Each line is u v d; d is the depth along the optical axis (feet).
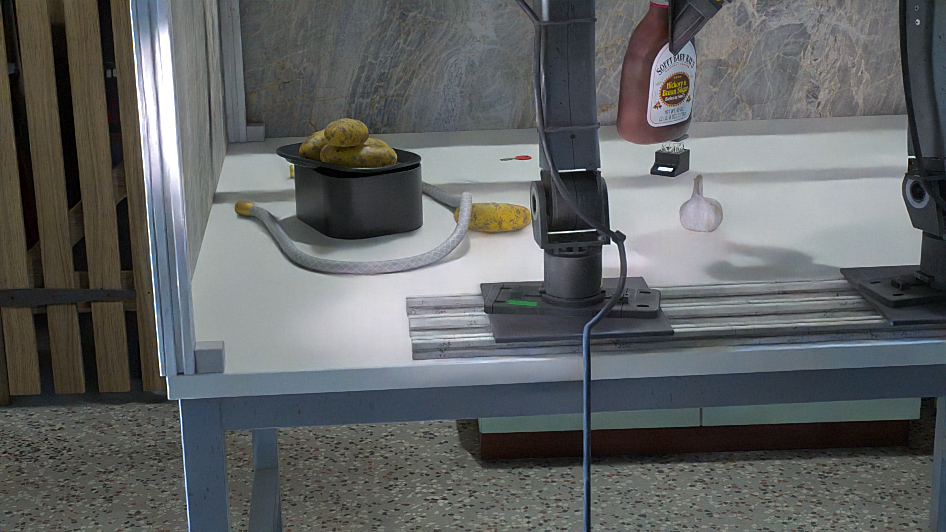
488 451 11.344
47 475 11.269
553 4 5.783
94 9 11.550
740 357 5.825
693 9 6.829
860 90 9.317
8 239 12.014
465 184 8.083
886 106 9.356
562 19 5.804
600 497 10.766
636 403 5.882
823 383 5.915
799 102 9.310
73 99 11.731
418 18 9.006
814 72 9.266
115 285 12.149
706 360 5.819
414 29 9.022
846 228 7.228
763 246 6.997
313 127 9.139
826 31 9.202
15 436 11.924
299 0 8.928
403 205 7.265
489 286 6.273
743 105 9.290
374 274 6.731
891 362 5.875
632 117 7.005
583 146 5.879
